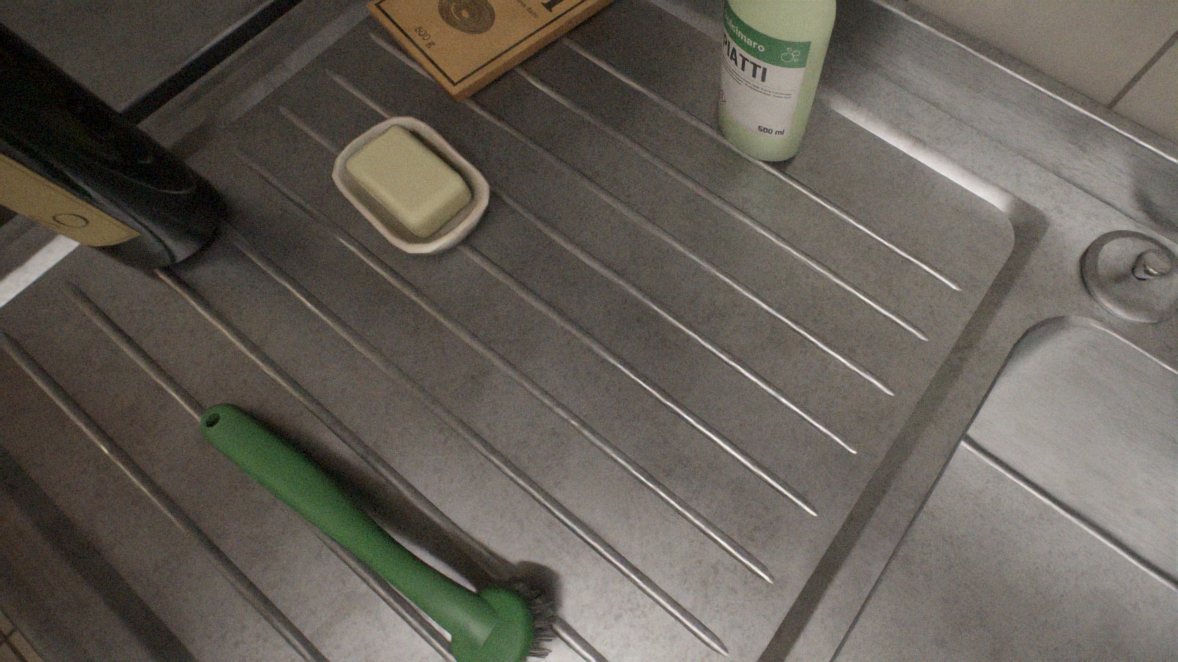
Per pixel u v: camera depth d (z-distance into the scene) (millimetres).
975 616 603
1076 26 380
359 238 436
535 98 483
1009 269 432
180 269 425
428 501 371
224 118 467
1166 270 401
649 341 411
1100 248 428
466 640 312
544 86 484
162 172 384
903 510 369
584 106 481
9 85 298
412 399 394
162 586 353
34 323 409
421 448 383
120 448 380
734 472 381
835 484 380
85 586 346
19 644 1115
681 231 442
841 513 374
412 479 376
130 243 387
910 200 455
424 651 343
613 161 463
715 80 492
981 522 635
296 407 391
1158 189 413
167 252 407
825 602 350
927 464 379
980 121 461
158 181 381
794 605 354
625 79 489
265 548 361
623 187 454
